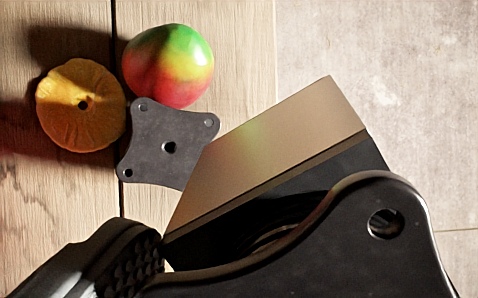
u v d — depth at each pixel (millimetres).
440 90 1299
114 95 389
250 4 414
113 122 388
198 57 328
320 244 74
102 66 388
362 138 93
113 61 399
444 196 1309
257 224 98
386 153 1276
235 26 412
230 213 101
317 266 76
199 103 408
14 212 384
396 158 1281
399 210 71
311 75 1233
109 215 397
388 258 74
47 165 388
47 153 388
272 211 99
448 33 1299
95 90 385
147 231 104
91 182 394
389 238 73
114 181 397
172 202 406
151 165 299
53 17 386
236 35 412
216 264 109
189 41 323
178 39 322
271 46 418
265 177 106
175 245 106
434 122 1298
